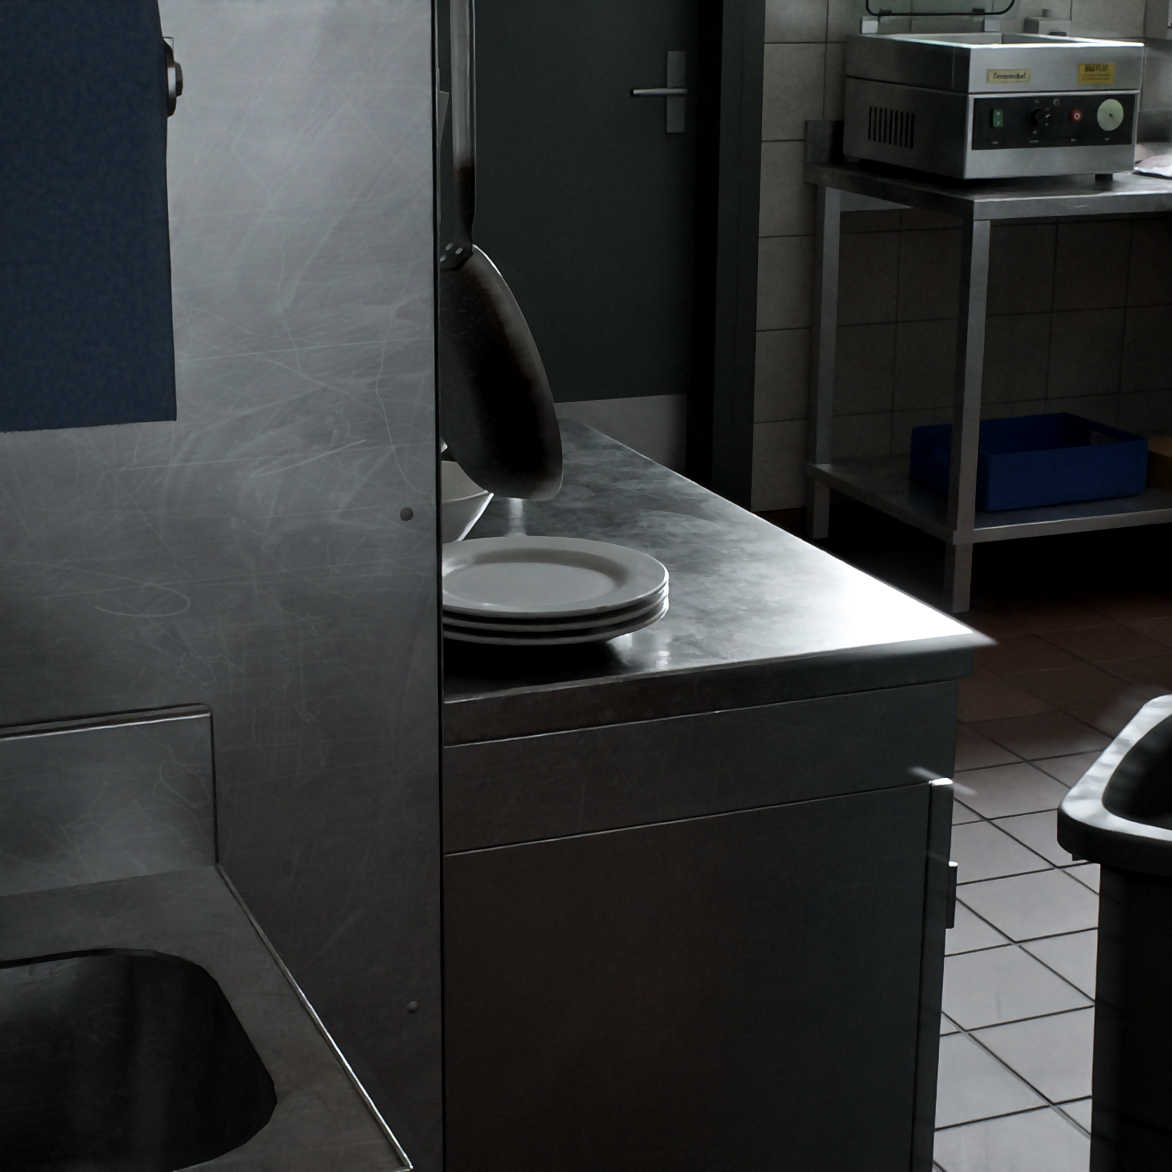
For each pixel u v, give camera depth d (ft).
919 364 17.084
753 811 5.272
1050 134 14.912
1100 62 14.924
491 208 15.916
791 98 16.134
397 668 4.286
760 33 15.911
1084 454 15.580
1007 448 16.498
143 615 4.074
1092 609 15.815
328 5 3.917
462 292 4.828
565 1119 5.298
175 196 3.904
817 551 6.031
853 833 5.393
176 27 3.832
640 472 6.863
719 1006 5.377
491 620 5.127
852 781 5.354
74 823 4.071
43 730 4.011
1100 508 15.547
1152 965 4.518
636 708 5.071
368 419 4.137
